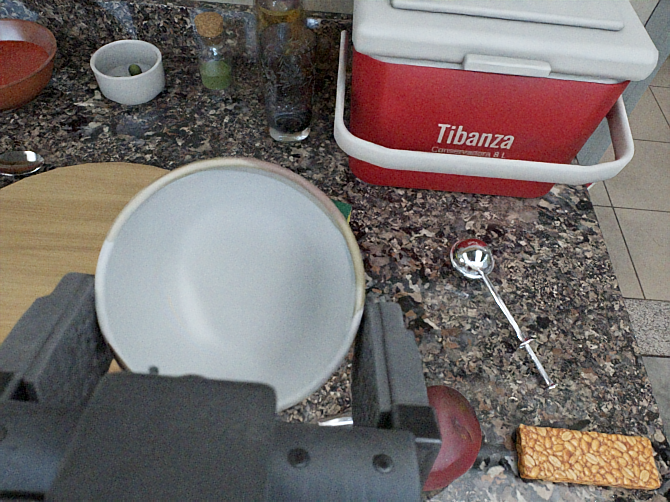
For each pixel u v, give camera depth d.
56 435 0.101
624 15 0.484
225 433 0.082
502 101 0.499
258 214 0.201
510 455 0.444
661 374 1.478
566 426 0.462
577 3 0.472
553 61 0.457
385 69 0.475
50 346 0.128
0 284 0.488
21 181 0.565
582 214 0.617
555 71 0.468
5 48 0.667
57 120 0.649
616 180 1.943
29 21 0.666
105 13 0.690
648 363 1.496
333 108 0.699
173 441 0.080
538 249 0.580
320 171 0.628
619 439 0.443
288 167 0.628
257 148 0.643
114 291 0.159
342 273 0.181
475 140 0.545
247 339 0.203
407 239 0.575
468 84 0.484
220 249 0.202
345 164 0.638
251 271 0.204
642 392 0.487
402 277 0.545
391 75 0.480
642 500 0.429
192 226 0.197
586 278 0.561
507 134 0.535
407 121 0.527
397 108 0.514
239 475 0.077
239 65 0.742
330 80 0.736
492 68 0.453
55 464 0.096
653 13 0.674
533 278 0.556
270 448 0.083
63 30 0.713
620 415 0.472
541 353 0.504
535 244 0.584
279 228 0.203
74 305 0.141
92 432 0.079
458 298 0.534
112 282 0.158
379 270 0.548
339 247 0.176
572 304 0.540
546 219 0.608
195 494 0.073
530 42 0.448
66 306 0.140
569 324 0.525
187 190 0.173
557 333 0.518
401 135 0.545
